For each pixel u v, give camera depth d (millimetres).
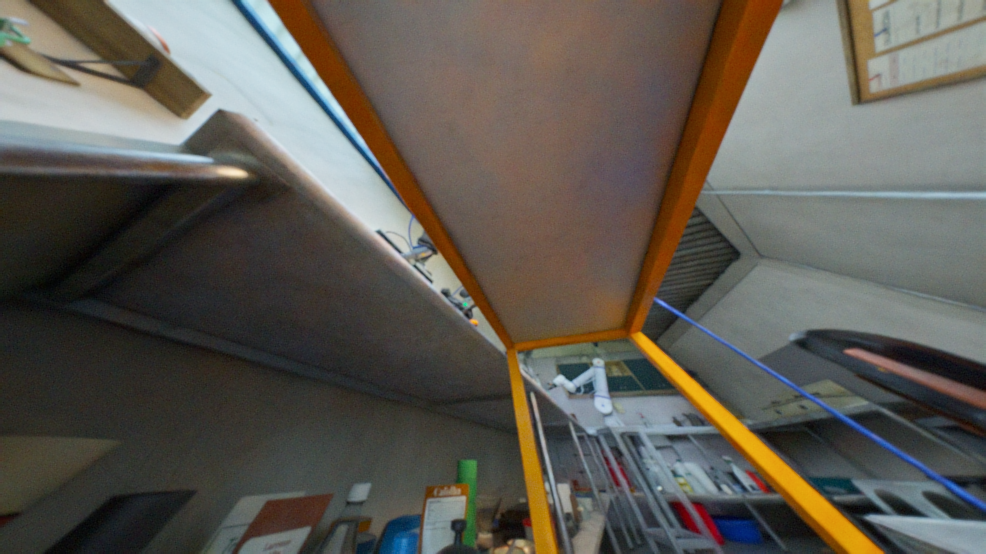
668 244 299
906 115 600
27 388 295
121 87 529
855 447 1616
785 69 660
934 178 692
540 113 204
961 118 549
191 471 378
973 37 439
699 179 230
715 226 1856
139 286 331
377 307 380
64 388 316
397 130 213
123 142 151
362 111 184
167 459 363
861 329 1455
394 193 1788
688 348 2999
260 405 495
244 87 876
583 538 748
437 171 244
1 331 296
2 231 176
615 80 186
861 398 1497
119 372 360
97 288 322
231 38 934
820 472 1862
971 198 653
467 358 571
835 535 213
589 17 160
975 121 541
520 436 376
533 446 356
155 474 348
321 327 435
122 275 312
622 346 3706
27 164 99
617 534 1744
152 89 562
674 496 1674
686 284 2478
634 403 2813
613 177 250
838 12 503
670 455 2264
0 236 180
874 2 467
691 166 220
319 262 294
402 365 609
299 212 235
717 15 159
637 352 3543
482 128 212
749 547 1465
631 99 196
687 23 162
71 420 311
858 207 934
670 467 2142
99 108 478
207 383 439
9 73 395
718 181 1307
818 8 522
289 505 318
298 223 246
